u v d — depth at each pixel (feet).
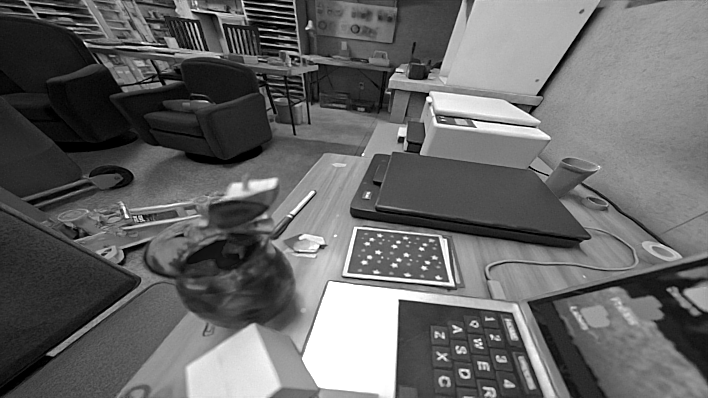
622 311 0.597
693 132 1.324
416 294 0.854
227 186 4.968
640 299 0.579
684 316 0.506
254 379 0.470
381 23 9.629
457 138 1.826
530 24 2.299
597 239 1.308
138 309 1.500
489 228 1.163
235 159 5.866
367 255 1.028
